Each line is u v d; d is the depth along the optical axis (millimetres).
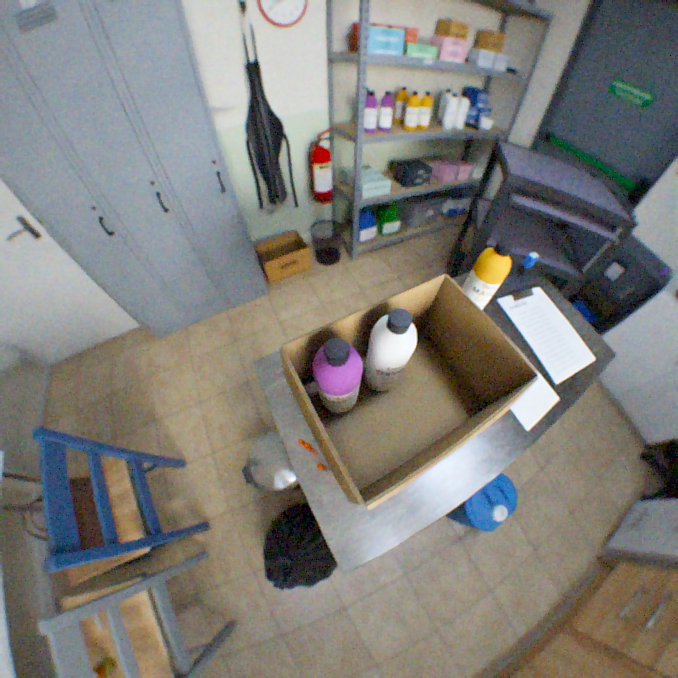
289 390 560
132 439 1260
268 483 873
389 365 429
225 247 1362
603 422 1310
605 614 583
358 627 831
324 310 1774
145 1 412
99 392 1403
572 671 457
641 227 1107
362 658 751
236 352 1592
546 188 833
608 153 1178
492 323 418
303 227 2039
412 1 924
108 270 1075
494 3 951
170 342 1625
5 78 344
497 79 1453
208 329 1684
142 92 625
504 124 1627
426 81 1387
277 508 1125
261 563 980
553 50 1014
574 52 975
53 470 471
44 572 759
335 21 929
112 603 425
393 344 389
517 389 384
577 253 1715
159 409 1370
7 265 861
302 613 863
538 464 1209
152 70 587
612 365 1288
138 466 842
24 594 602
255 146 1287
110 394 1401
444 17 1036
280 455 922
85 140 634
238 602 872
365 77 962
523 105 1410
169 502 1099
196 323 1711
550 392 551
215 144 916
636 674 309
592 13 754
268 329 1687
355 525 417
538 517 1057
